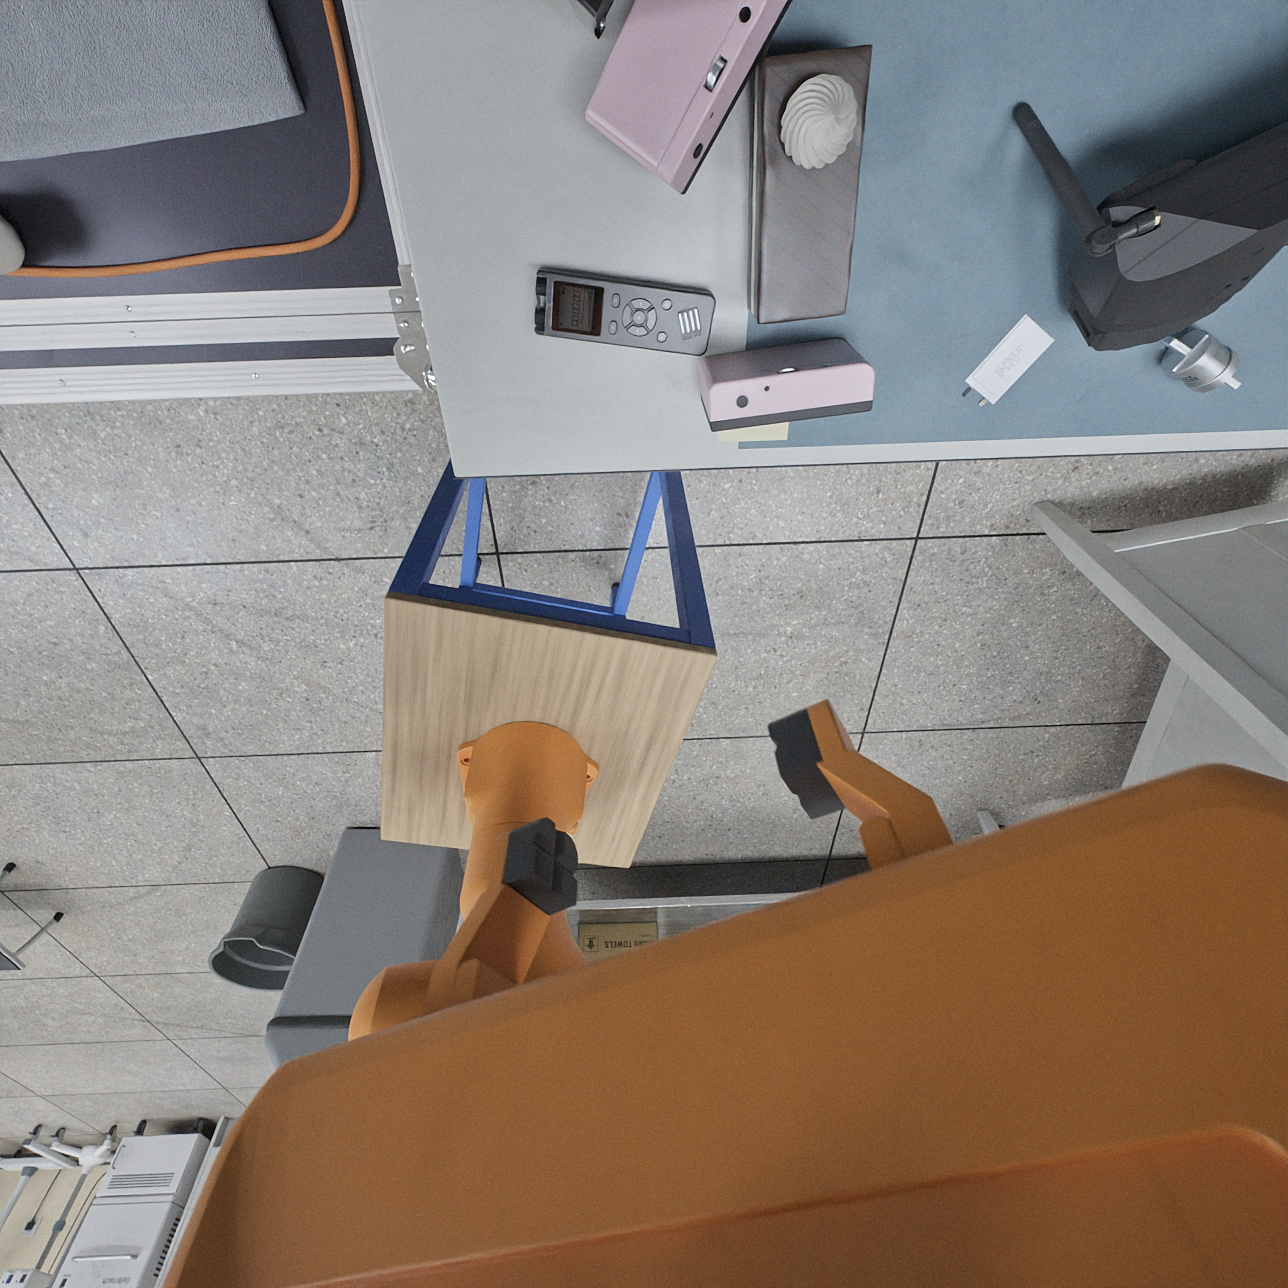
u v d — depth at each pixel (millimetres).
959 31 343
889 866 103
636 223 392
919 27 341
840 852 2367
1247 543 1262
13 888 2371
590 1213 91
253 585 1602
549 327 415
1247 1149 66
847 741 141
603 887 2468
